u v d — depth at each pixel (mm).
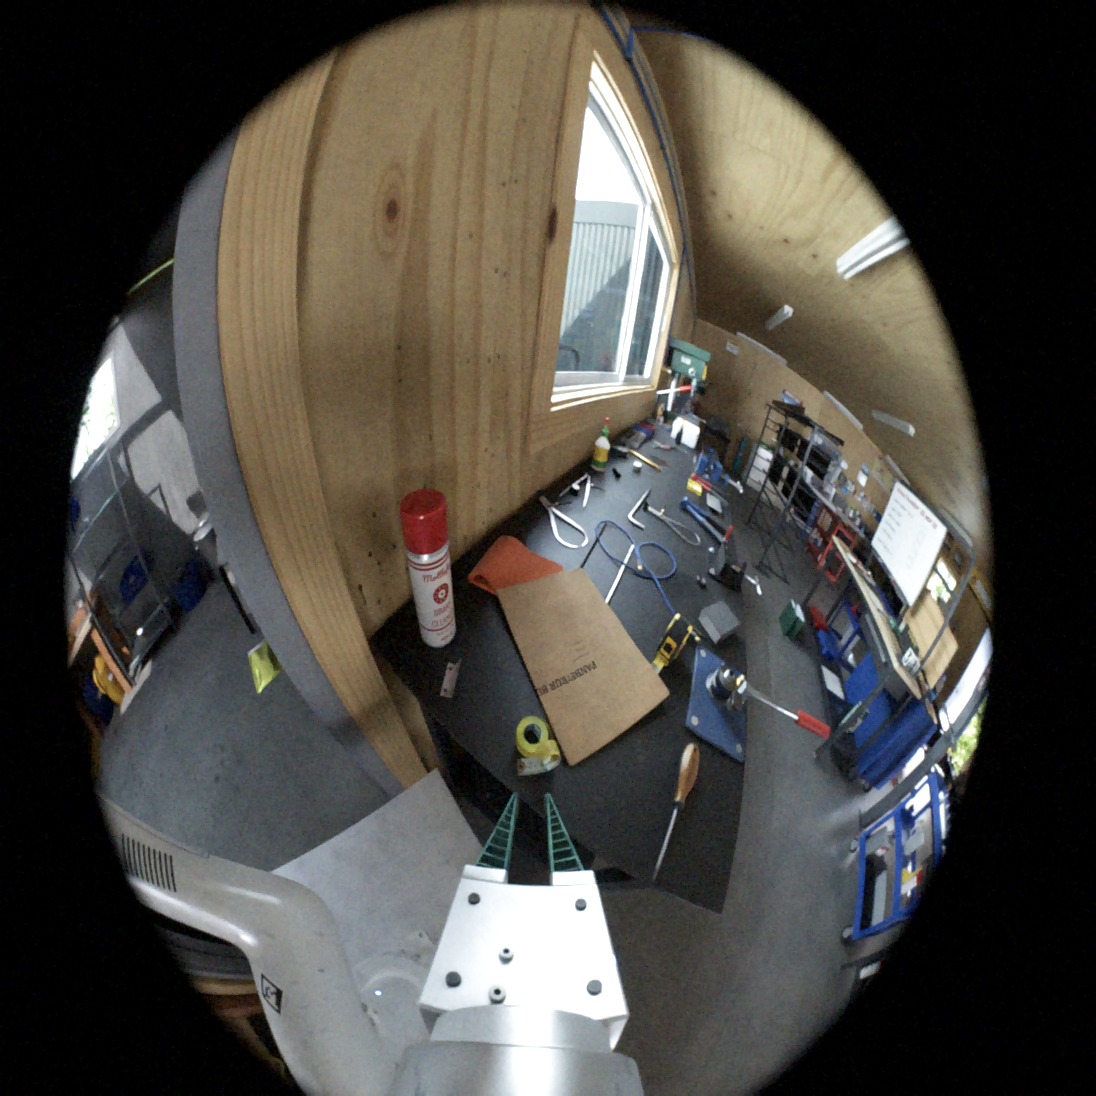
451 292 321
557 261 446
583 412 882
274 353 155
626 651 477
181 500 1024
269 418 180
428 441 418
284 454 211
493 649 460
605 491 920
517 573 579
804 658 1773
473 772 936
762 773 1137
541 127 217
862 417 2168
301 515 256
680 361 2000
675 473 1214
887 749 600
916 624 567
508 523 710
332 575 325
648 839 283
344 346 234
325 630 338
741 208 739
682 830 288
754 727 1347
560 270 468
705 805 308
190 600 1163
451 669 424
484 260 333
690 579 662
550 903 95
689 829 288
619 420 1400
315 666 351
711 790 323
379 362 285
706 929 650
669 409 2301
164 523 881
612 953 65
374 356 275
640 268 998
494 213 291
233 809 627
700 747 371
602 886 516
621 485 979
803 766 1115
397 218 193
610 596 571
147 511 666
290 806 792
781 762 1164
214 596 1359
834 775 1004
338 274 180
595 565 642
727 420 5070
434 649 443
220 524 171
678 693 438
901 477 1931
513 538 632
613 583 609
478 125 160
